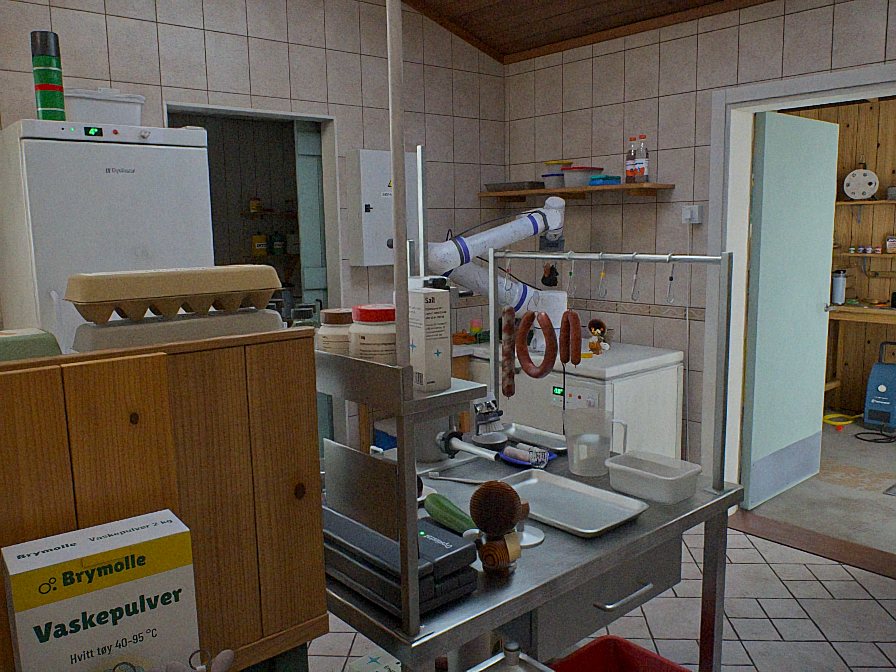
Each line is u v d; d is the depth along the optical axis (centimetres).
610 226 398.7
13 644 84.2
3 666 88.7
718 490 171.3
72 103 257.2
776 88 322.6
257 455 113.3
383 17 384.5
